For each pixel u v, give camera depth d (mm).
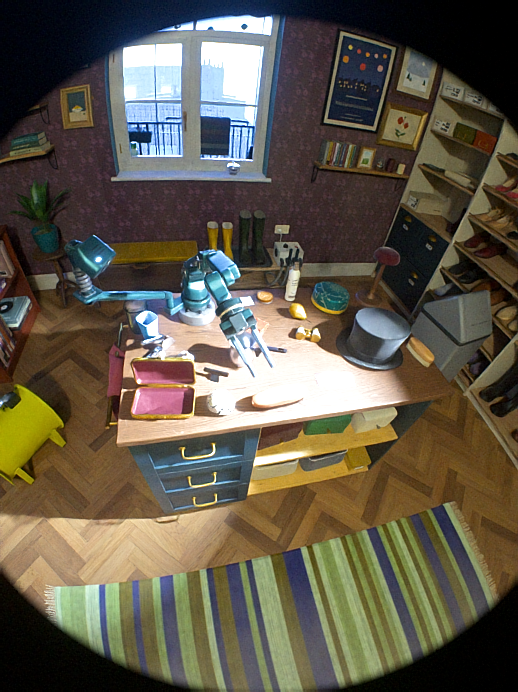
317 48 1748
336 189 2591
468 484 1762
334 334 1227
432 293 2552
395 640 1167
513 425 2011
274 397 916
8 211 2052
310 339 1190
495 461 1892
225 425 885
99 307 2491
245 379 1013
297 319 1268
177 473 1080
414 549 1474
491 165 1788
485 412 2090
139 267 2260
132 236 2496
